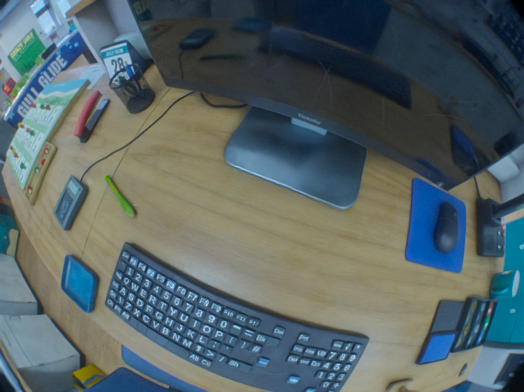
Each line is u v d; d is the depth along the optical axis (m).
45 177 0.352
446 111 0.131
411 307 0.242
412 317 0.234
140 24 0.175
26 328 0.368
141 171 0.341
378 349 0.221
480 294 0.216
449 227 0.248
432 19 0.066
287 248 0.291
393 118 0.186
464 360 0.149
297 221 0.304
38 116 0.431
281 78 0.212
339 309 0.255
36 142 0.375
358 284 0.267
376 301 0.254
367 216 0.303
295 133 0.344
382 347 0.222
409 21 0.082
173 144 0.358
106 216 0.312
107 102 0.412
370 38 0.119
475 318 0.185
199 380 0.214
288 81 0.213
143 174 0.339
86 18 0.239
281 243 0.294
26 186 0.323
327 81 0.188
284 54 0.178
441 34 0.072
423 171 0.229
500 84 0.056
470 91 0.092
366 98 0.183
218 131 0.364
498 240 0.228
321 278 0.274
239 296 0.268
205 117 0.377
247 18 0.148
